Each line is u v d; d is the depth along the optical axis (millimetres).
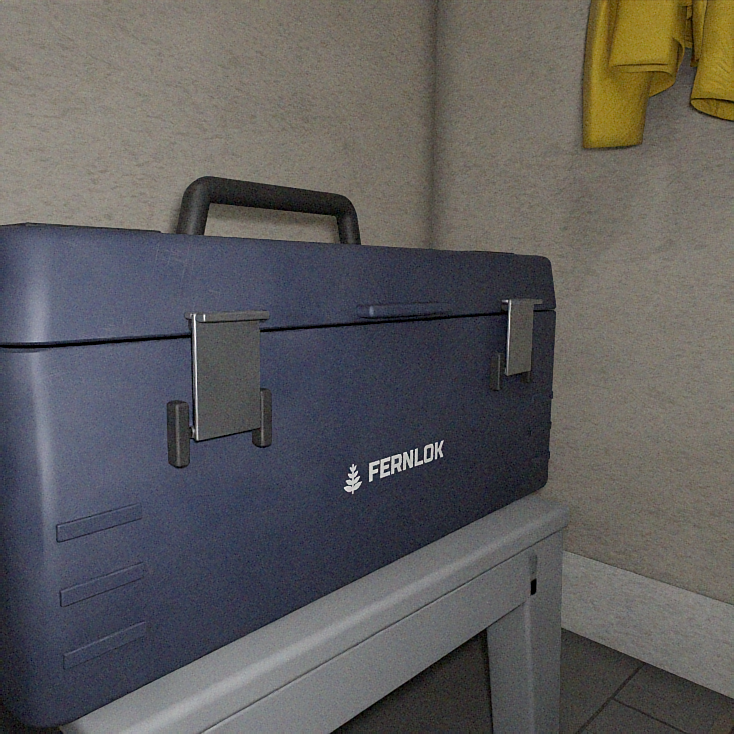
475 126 929
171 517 325
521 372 557
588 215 824
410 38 921
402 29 907
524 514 570
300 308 377
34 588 283
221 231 732
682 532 779
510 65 882
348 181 863
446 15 946
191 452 330
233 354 330
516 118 882
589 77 668
